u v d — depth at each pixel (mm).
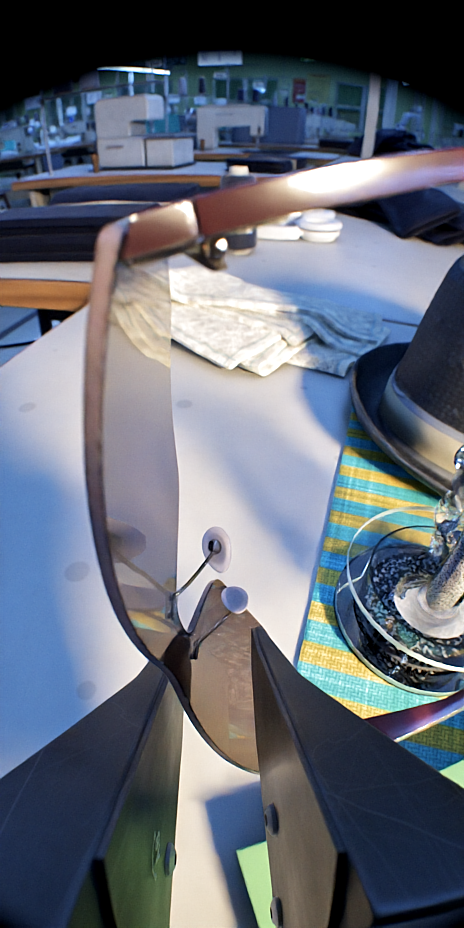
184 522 229
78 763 53
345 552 213
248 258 571
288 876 61
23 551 214
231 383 329
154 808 63
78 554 213
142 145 1437
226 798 140
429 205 666
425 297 480
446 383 230
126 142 1436
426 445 250
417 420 251
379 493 243
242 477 254
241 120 2175
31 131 3419
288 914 60
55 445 275
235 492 245
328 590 198
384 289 492
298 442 278
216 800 140
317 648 178
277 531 225
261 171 1359
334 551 214
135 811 52
